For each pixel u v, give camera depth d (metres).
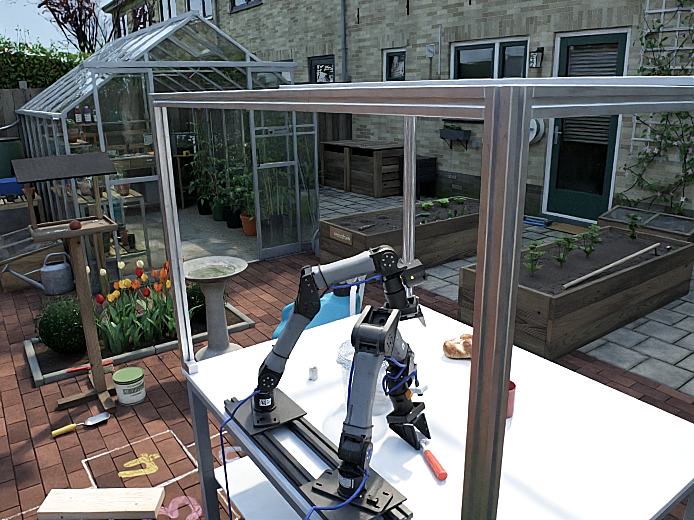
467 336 2.067
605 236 4.829
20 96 7.119
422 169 8.474
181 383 3.307
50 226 2.917
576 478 1.388
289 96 1.011
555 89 0.657
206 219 7.556
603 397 1.751
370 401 1.266
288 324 1.551
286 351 1.568
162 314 4.056
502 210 0.656
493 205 0.677
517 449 1.510
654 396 3.055
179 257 1.863
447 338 2.197
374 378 1.274
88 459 2.612
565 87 0.668
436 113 0.714
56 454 2.648
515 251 0.686
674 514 2.190
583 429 1.589
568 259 4.168
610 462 1.443
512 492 1.347
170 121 8.363
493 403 0.738
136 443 2.734
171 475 2.501
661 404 2.974
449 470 1.433
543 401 1.740
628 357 3.511
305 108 0.973
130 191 5.183
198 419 2.032
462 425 1.627
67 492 2.320
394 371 1.509
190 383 1.981
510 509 1.291
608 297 3.720
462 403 1.741
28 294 4.826
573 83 1.044
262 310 4.393
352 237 4.990
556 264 4.050
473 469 0.794
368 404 1.262
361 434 1.249
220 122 8.826
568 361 3.483
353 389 1.276
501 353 0.733
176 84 8.281
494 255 0.679
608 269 3.940
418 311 1.594
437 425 1.630
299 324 1.545
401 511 1.249
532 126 6.855
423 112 0.734
